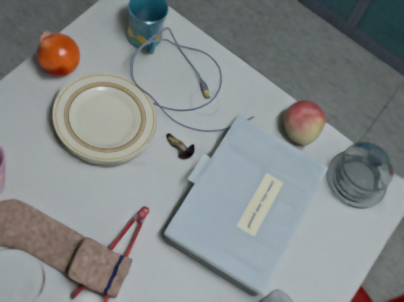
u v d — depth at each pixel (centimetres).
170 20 132.6
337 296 110.3
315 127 118.5
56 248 104.4
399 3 214.4
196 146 119.4
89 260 101.2
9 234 104.1
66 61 115.6
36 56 122.3
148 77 124.8
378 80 232.6
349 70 232.3
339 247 114.8
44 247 104.1
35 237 104.7
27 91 118.3
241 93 127.0
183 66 127.6
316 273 111.6
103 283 101.5
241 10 236.5
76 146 111.1
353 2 226.2
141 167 115.2
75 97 116.3
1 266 102.2
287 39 233.9
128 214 110.4
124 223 109.5
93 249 101.7
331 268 112.6
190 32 132.0
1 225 104.6
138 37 124.7
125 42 127.8
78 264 100.3
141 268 106.3
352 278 112.4
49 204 108.7
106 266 102.6
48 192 109.7
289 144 123.4
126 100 118.8
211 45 131.4
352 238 116.2
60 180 111.1
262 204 110.6
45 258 103.3
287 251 112.6
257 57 227.3
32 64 121.3
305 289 109.8
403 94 231.6
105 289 100.7
